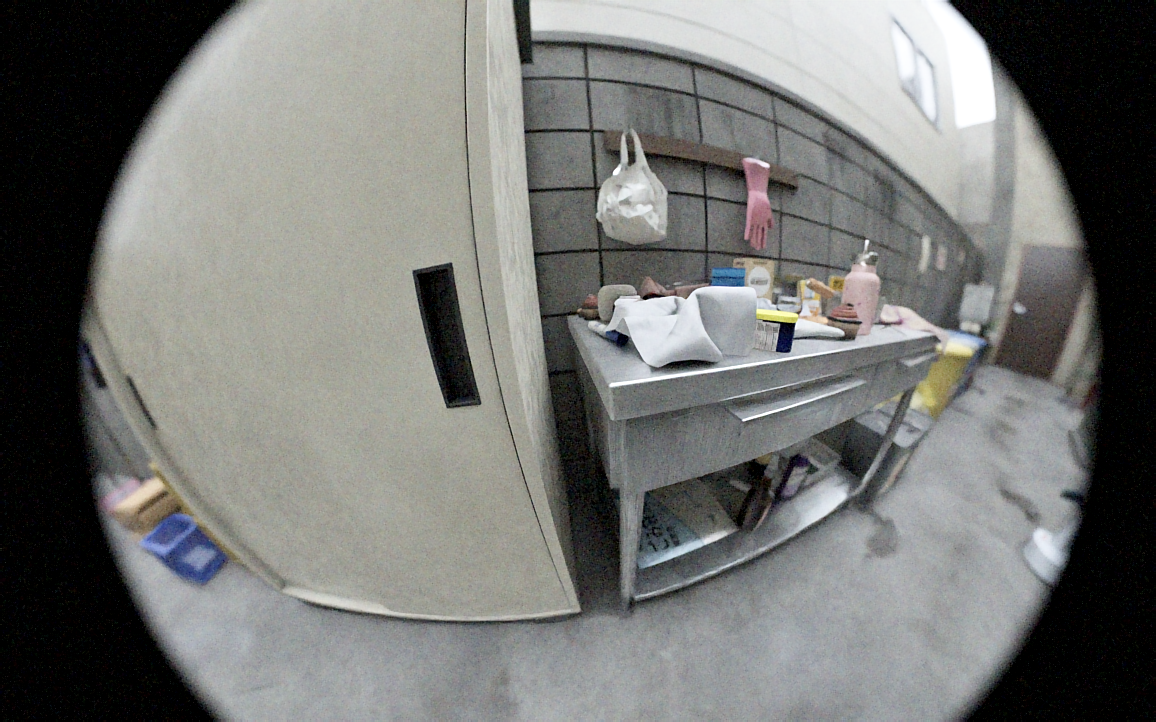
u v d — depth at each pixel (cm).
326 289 16.7
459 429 24.6
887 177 71.0
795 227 75.6
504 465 27.3
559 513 43.5
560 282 71.1
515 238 29.0
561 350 78.8
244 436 18.8
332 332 18.2
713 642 41.4
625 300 40.5
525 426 25.4
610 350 31.4
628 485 27.2
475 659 39.8
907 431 57.3
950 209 148.6
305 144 11.0
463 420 24.3
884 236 84.4
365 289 17.8
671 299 36.0
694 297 23.3
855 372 29.6
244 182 9.9
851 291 32.7
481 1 9.1
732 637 41.3
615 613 53.3
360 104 11.2
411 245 17.5
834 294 44.0
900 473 62.8
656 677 36.0
